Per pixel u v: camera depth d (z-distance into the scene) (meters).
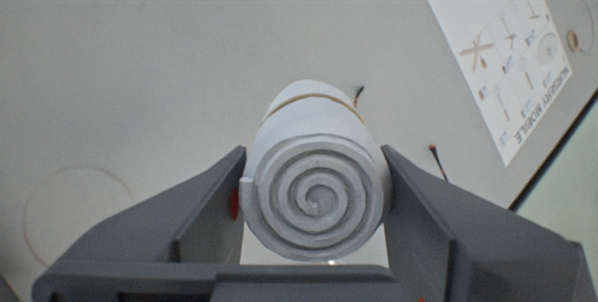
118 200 0.285
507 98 0.506
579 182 0.600
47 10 0.263
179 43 0.308
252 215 0.127
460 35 0.463
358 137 0.125
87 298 0.074
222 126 0.324
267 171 0.124
